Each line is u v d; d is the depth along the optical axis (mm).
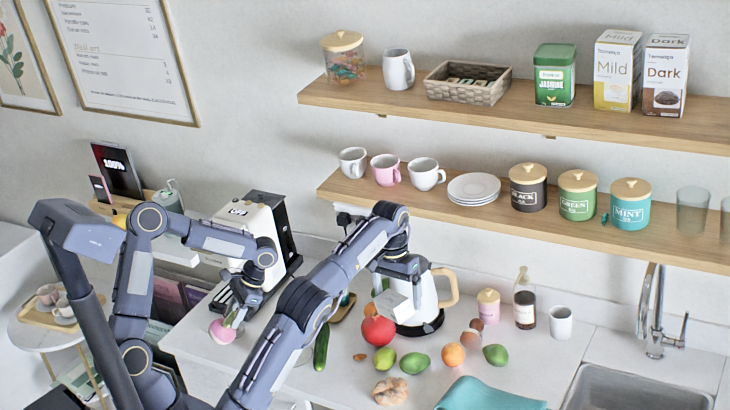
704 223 1745
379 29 1977
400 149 2152
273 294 2422
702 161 1738
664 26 1623
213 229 2006
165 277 2962
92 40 2536
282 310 1575
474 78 1861
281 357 1577
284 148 2377
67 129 2895
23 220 3432
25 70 2807
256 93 2312
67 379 3291
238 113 2396
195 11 2259
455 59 1914
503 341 2122
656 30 1636
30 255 3316
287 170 2422
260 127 2380
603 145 1838
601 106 1660
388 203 1774
